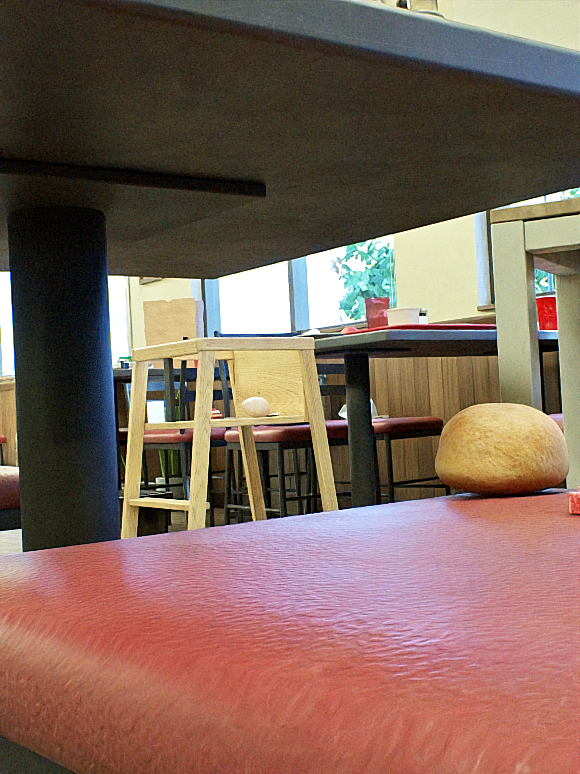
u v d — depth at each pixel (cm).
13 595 35.6
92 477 79.7
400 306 468.1
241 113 60.8
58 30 46.5
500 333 114.4
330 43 51.0
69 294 79.4
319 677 22.8
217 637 26.9
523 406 57.7
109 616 30.8
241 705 23.4
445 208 93.9
